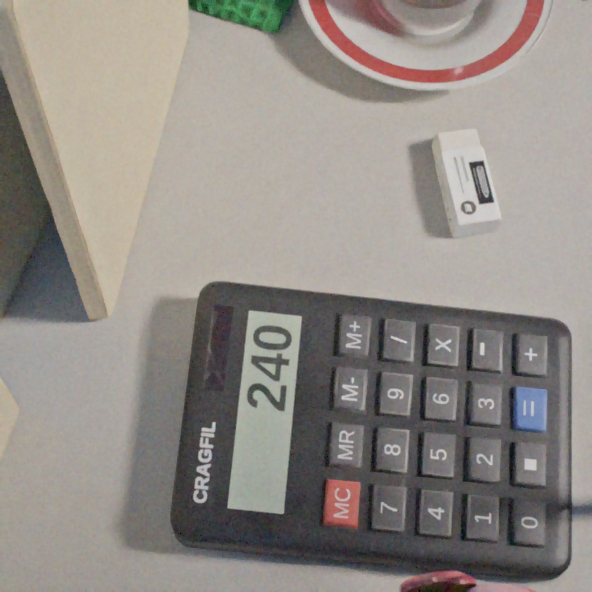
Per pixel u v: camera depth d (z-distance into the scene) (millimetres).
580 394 480
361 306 474
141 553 452
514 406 463
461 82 515
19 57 314
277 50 537
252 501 442
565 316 493
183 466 445
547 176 517
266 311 470
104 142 417
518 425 459
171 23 495
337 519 440
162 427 471
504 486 452
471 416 458
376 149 520
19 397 474
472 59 522
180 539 445
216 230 503
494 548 443
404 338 468
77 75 365
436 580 359
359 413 458
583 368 485
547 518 449
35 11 313
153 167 513
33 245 494
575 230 508
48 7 324
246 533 438
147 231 502
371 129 523
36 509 457
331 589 449
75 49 358
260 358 462
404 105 528
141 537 454
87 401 474
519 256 502
